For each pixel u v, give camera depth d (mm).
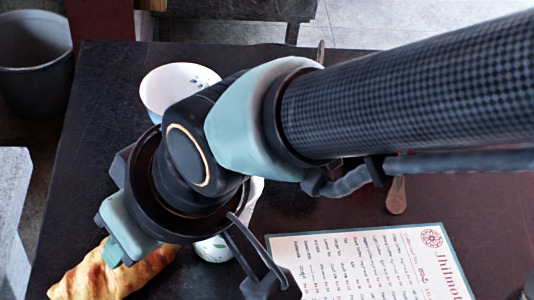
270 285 319
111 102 757
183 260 612
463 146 152
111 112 745
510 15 133
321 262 625
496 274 636
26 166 1066
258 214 660
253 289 323
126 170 311
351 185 199
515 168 144
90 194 657
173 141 249
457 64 137
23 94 1617
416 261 637
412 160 172
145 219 304
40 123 1720
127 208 330
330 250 636
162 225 302
